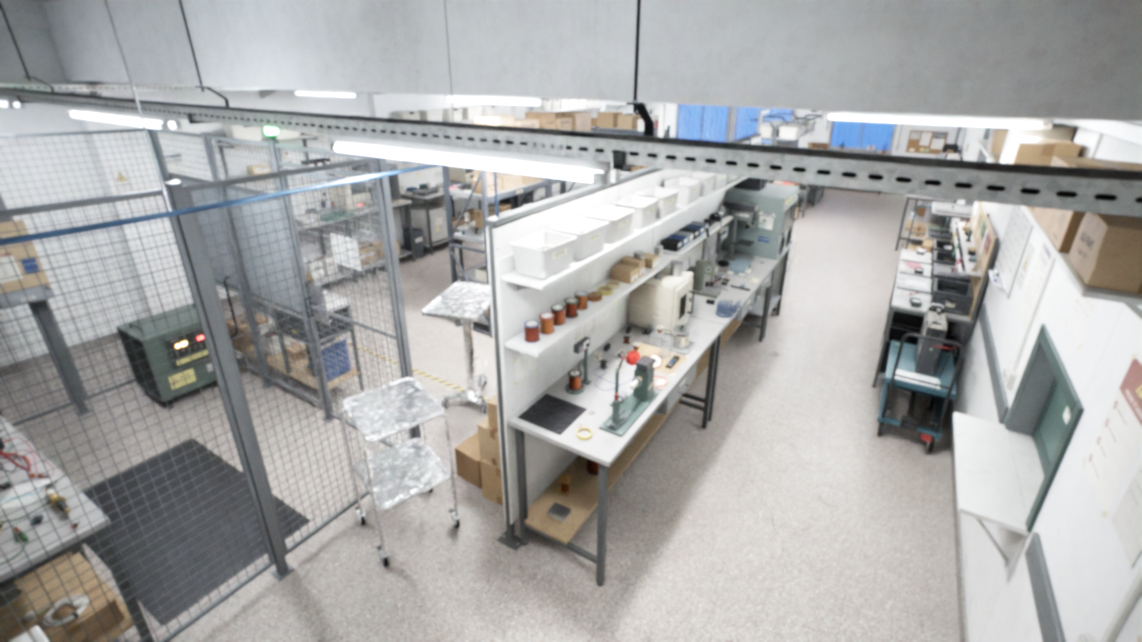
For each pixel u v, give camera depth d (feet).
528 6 7.697
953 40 5.319
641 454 14.170
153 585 10.402
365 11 9.418
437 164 7.562
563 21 7.484
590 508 11.452
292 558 11.014
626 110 49.821
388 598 10.201
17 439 10.088
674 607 10.082
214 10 11.811
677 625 9.748
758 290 17.824
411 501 12.535
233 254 15.275
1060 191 3.043
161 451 14.070
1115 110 4.887
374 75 9.802
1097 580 5.542
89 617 8.658
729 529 11.833
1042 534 7.153
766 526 11.912
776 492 12.888
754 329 21.117
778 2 6.019
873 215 38.468
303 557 11.041
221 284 16.518
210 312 8.494
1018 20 5.031
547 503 11.576
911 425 13.748
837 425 15.364
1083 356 7.203
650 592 10.377
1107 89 4.872
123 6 13.856
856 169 3.525
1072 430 6.904
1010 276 12.269
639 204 12.602
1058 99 5.056
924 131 43.007
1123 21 4.697
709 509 12.381
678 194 14.051
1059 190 3.020
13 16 15.869
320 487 12.915
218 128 21.211
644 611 10.004
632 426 10.054
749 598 10.259
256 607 9.997
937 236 20.832
